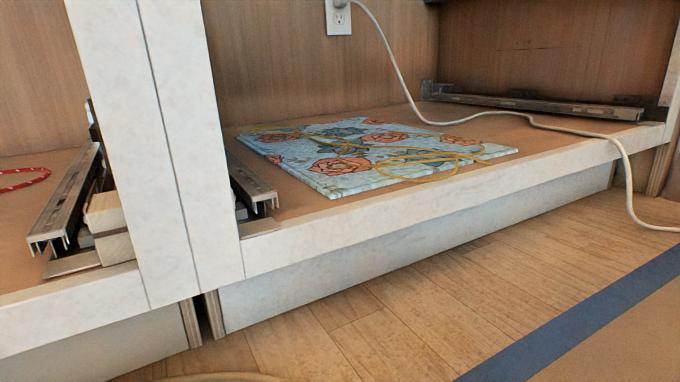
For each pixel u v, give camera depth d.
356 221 0.357
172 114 0.251
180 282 0.287
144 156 0.250
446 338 0.389
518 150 0.526
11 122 0.663
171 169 0.260
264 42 0.839
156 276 0.277
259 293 0.415
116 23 0.222
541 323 0.403
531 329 0.395
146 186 0.256
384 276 0.504
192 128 0.260
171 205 0.267
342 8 0.902
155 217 0.264
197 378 0.348
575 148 0.517
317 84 0.932
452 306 0.437
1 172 0.548
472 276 0.493
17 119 0.666
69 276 0.267
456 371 0.349
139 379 0.360
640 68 0.665
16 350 0.245
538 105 0.784
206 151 0.269
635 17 0.656
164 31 0.235
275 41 0.851
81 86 0.698
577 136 0.587
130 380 0.359
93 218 0.262
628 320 0.400
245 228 0.320
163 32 0.235
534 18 0.817
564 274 0.486
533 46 0.832
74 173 0.434
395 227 0.385
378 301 0.454
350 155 0.532
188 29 0.241
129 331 0.354
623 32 0.677
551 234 0.591
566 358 0.356
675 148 0.683
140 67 0.234
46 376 0.329
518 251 0.547
